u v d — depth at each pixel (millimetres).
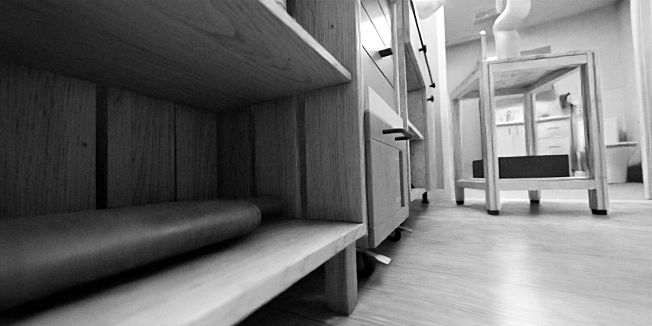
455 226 819
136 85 346
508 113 3405
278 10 209
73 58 266
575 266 454
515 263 478
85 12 195
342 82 359
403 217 606
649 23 1233
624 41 2931
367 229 398
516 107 3532
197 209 212
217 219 209
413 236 707
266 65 297
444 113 1670
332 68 311
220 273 177
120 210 197
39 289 118
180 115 438
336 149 367
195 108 464
